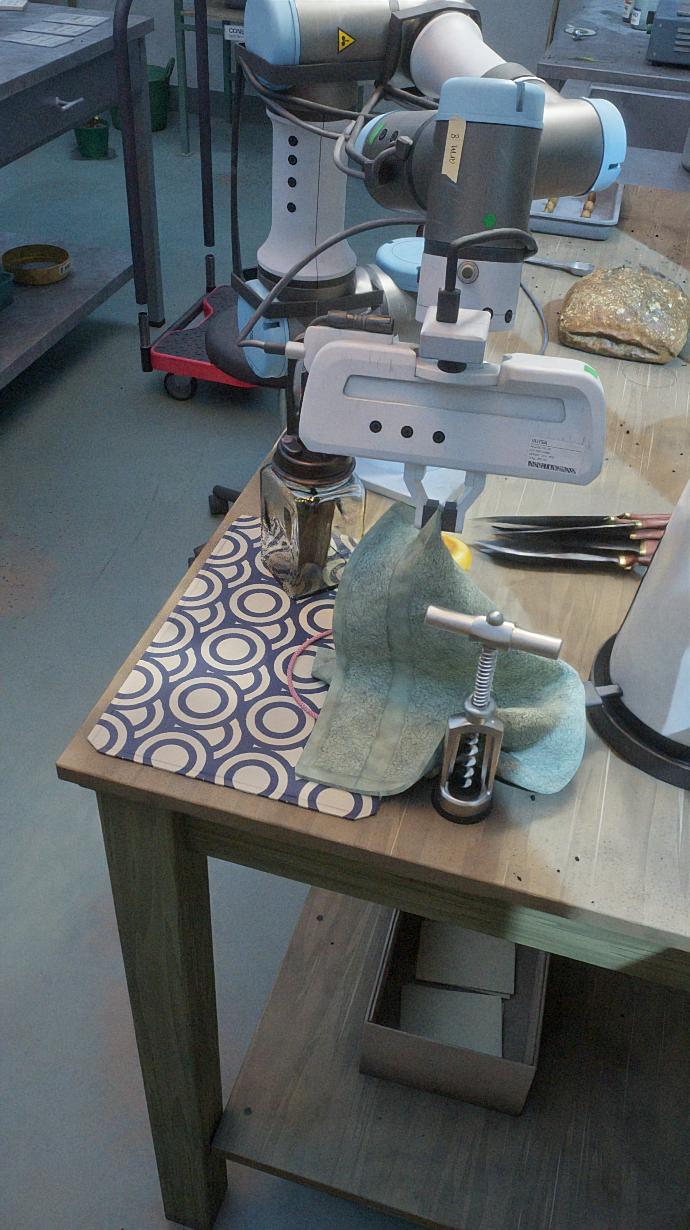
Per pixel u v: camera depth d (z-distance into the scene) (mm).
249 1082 1266
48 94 2476
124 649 2199
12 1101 1472
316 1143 1215
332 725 804
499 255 625
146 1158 1422
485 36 4658
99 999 1596
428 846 732
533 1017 1253
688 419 1219
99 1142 1435
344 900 1470
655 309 1290
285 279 683
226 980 1630
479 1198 1177
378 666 817
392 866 732
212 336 2096
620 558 973
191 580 947
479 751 744
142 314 2859
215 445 2840
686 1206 1181
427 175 634
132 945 945
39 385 3049
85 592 2337
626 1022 1348
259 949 1674
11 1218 1358
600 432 658
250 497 1054
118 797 809
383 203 720
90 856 1795
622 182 1941
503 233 582
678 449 1165
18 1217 1359
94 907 1719
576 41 2758
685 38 2511
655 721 779
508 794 772
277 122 849
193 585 938
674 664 749
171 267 3754
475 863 723
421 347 579
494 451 678
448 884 726
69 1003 1589
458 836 740
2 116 2324
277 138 864
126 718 809
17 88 2324
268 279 930
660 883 717
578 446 667
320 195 881
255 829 752
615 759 803
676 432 1194
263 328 940
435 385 671
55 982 1614
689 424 1210
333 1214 1379
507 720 727
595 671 846
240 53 838
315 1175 1188
